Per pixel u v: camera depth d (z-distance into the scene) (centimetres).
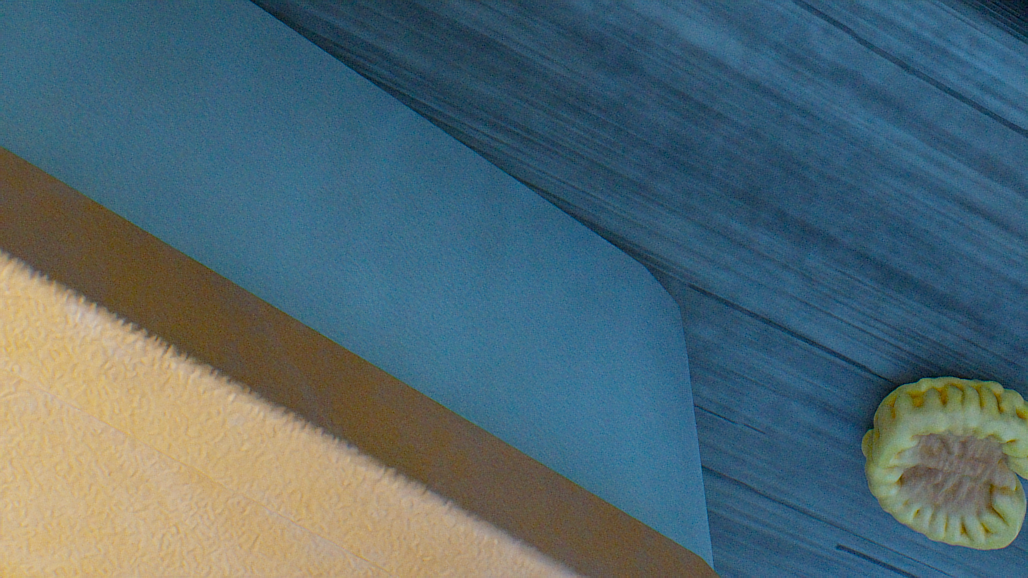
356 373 18.2
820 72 24.1
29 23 18.8
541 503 19.1
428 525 18.1
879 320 26.6
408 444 18.1
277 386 17.3
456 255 21.8
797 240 25.6
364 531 18.1
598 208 25.0
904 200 25.4
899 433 26.2
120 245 16.9
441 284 21.1
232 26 21.5
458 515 18.2
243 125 20.4
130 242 17.0
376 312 19.8
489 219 22.9
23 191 16.5
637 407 22.5
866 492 28.6
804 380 27.1
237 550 18.2
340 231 20.4
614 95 24.0
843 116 24.5
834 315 26.5
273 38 22.0
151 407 16.9
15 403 16.9
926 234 25.8
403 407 18.4
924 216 25.6
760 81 24.1
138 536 18.0
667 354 24.1
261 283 18.7
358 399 18.0
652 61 23.7
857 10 23.6
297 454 17.4
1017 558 29.8
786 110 24.4
